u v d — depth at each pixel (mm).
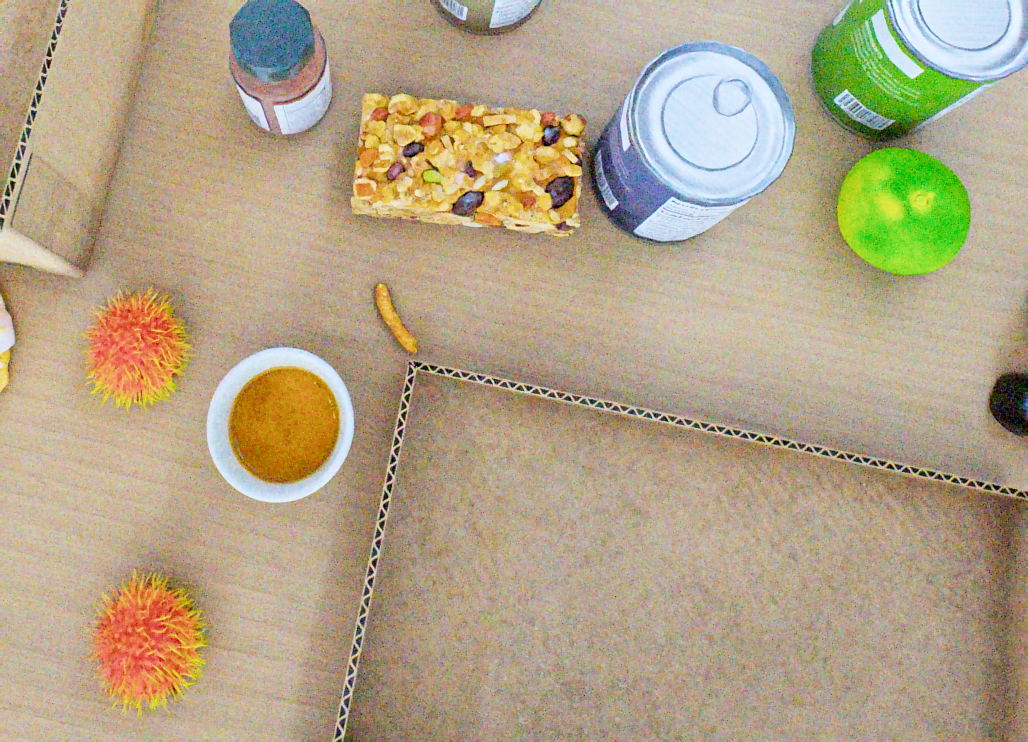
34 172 493
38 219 508
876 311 610
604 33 658
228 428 542
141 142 627
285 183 622
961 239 580
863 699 541
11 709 533
